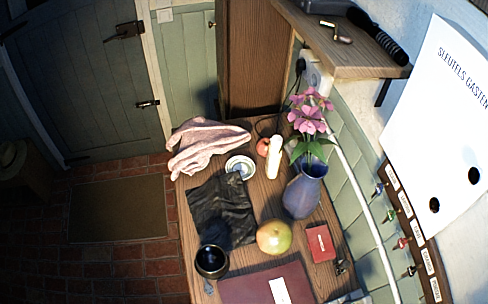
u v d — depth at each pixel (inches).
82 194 66.54
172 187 69.82
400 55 13.59
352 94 25.04
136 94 58.57
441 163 11.10
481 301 7.98
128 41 46.82
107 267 54.58
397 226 19.39
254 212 31.14
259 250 28.23
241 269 26.82
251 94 42.75
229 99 43.98
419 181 13.20
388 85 18.53
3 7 26.41
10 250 51.23
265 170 34.52
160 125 67.94
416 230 15.99
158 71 54.33
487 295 7.57
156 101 60.71
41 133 57.14
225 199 31.40
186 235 29.10
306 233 28.86
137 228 61.70
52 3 33.03
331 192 32.82
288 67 38.69
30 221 59.01
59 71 46.45
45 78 46.17
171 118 66.98
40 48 39.82
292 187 27.42
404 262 18.08
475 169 7.72
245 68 38.36
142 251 58.33
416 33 13.77
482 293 8.19
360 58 14.32
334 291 24.88
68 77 48.64
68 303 46.27
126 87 56.18
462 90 8.64
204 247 24.97
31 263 50.72
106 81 53.18
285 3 19.53
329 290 25.00
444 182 10.92
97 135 65.25
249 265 27.12
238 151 36.65
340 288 25.04
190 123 36.78
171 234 61.60
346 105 26.43
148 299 50.83
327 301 24.19
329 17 18.21
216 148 34.01
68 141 63.71
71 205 63.99
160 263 56.76
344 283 25.38
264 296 24.12
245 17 31.46
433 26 9.32
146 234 60.86
